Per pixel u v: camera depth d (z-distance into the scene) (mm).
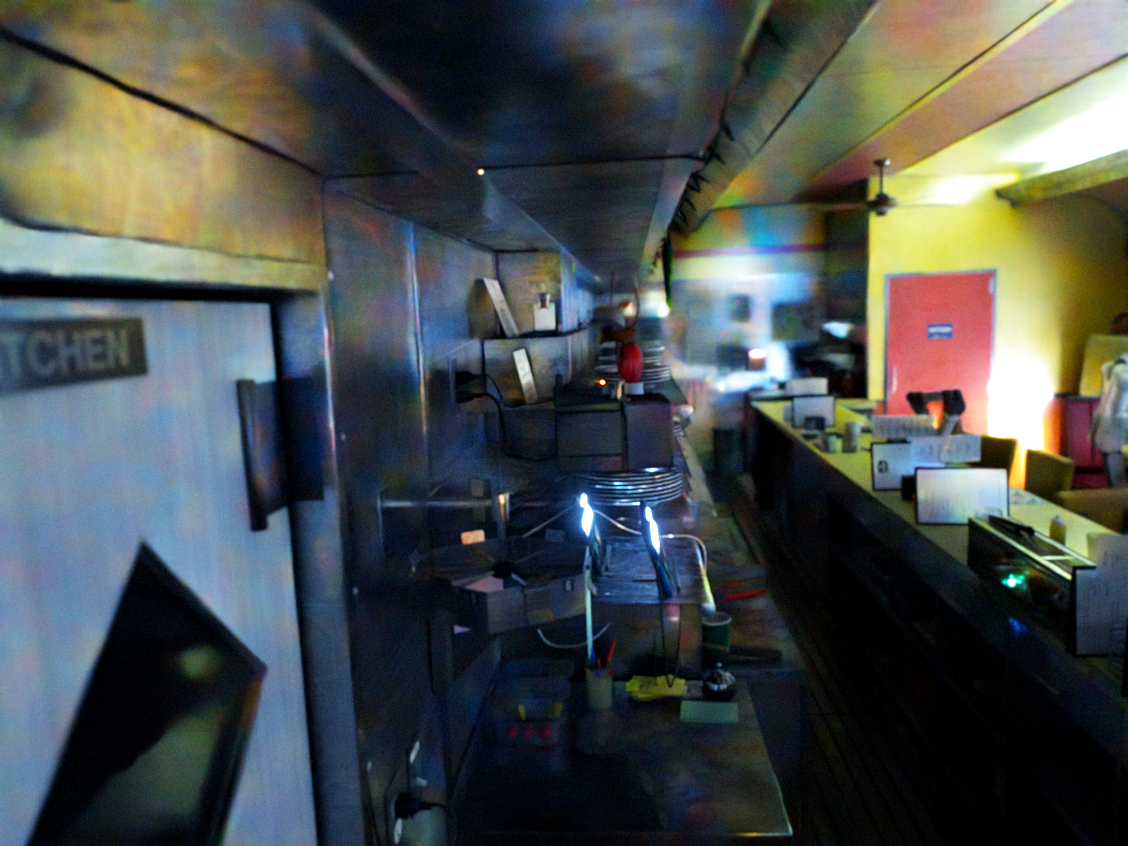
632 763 1775
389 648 1250
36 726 580
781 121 3842
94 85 581
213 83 620
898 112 4869
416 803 1227
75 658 623
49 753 592
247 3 448
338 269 1086
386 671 1232
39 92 526
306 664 1056
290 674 1002
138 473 709
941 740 3210
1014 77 4202
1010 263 7421
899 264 7498
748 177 7050
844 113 4815
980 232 7407
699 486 4480
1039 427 7585
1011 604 2489
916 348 7568
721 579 2800
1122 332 6983
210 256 730
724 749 1814
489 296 2247
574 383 1910
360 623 1125
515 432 2146
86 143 570
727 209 9126
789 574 5793
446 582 1127
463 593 1127
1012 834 2623
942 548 3051
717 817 1574
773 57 2921
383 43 548
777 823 1548
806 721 2213
